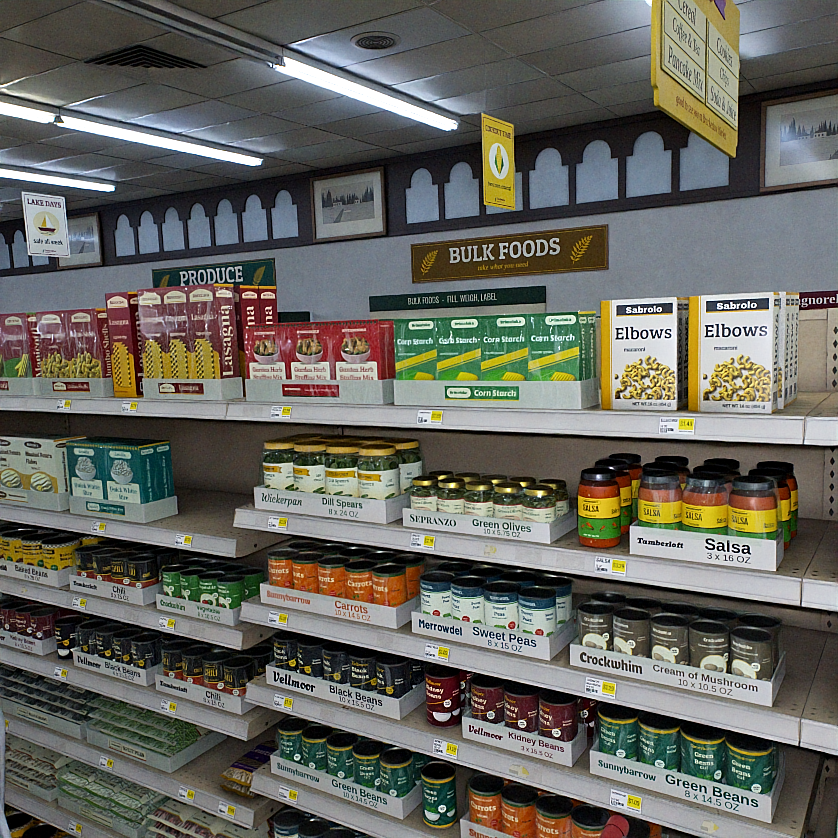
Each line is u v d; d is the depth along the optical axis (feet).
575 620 5.416
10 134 25.086
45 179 30.633
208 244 35.976
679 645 4.667
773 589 4.232
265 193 33.797
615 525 4.828
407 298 30.595
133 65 18.897
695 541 4.493
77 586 7.615
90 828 7.623
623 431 4.537
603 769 4.966
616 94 23.029
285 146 27.910
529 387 4.910
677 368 4.471
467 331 5.098
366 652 6.044
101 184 32.657
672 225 25.334
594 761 4.991
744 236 24.281
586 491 4.820
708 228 24.786
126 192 35.894
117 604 7.215
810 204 23.265
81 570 7.586
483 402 5.087
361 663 5.924
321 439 6.288
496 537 5.153
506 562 5.025
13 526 8.653
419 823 6.003
